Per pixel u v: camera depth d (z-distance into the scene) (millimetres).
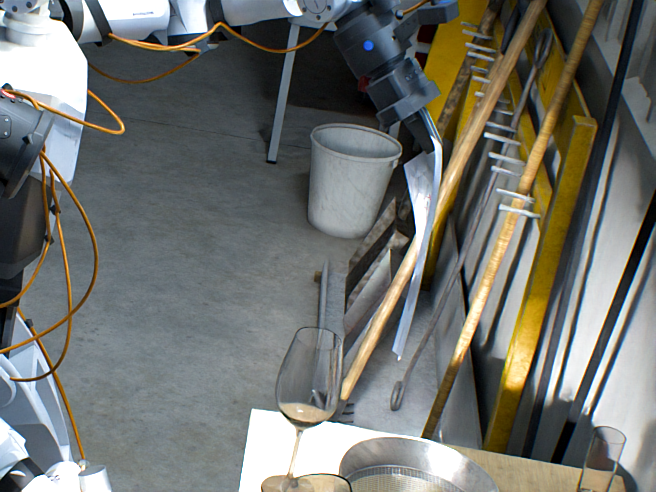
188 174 5008
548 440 2558
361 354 3394
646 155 2187
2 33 1825
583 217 2386
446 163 4738
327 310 4135
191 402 3657
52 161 1756
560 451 2272
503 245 2919
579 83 2835
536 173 2889
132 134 5283
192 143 5278
